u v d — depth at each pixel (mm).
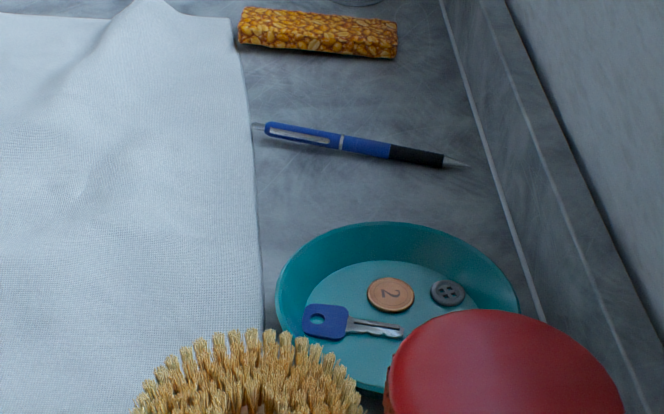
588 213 425
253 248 480
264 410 327
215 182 524
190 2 713
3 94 583
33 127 535
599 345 378
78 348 416
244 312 441
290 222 501
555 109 508
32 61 618
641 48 396
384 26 668
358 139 552
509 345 304
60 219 484
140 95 590
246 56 650
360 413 313
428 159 547
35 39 643
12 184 510
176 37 645
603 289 383
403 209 517
